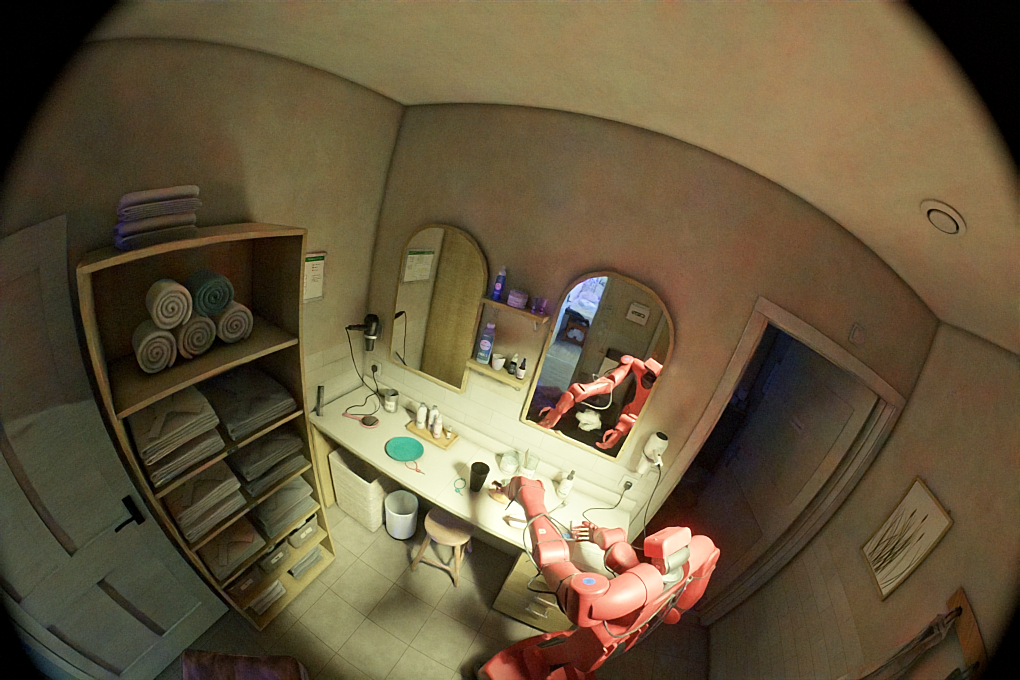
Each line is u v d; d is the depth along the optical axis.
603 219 1.147
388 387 1.903
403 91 1.004
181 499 0.649
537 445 1.656
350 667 1.104
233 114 0.523
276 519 1.092
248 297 0.986
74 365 0.275
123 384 0.433
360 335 1.803
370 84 0.906
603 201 1.117
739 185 0.873
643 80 0.588
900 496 0.640
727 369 1.152
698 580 0.755
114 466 0.453
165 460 0.546
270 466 1.008
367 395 1.901
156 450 0.508
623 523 1.497
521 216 1.262
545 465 1.665
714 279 1.063
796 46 0.166
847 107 0.210
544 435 1.618
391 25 0.462
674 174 0.966
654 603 0.662
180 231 0.430
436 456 1.611
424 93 1.027
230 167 0.647
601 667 1.416
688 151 0.902
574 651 0.818
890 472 0.762
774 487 1.617
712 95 0.508
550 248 1.272
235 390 0.916
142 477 0.446
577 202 1.157
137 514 0.542
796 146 0.494
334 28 0.424
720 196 0.926
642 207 1.070
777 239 0.887
